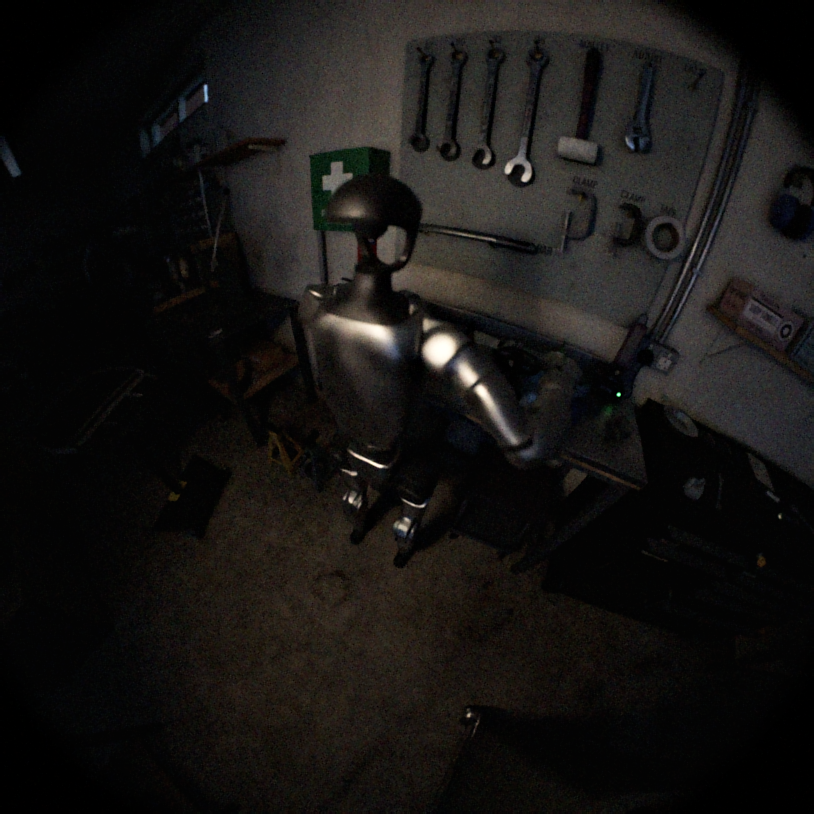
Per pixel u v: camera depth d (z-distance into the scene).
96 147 1.192
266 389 1.958
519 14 0.269
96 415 0.686
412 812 0.348
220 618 0.821
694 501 0.433
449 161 0.642
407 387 0.417
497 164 0.589
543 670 0.746
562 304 0.775
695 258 0.462
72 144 0.878
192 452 1.451
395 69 0.508
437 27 0.369
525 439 0.327
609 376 0.688
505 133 0.520
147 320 1.289
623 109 0.330
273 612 0.889
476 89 0.462
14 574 0.310
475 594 1.014
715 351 0.544
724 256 0.403
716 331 0.518
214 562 0.999
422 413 1.202
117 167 1.583
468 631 0.894
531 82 0.381
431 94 0.517
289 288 1.379
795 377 0.378
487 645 0.847
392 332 0.364
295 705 0.626
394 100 0.587
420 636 0.878
